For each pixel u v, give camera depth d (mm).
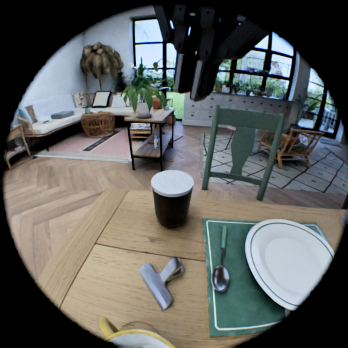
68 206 1409
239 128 793
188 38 127
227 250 278
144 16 3207
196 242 298
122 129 3696
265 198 1607
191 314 195
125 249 281
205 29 102
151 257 269
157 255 273
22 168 2010
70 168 2035
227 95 3726
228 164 2251
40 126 2347
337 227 319
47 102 2867
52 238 1093
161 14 117
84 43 3563
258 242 275
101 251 272
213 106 3915
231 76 3881
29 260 899
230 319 184
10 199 1416
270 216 360
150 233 312
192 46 130
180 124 4294
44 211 1328
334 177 2047
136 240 297
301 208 383
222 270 241
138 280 233
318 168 2278
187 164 2224
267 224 309
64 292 203
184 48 126
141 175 1930
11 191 1536
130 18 3225
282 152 2158
